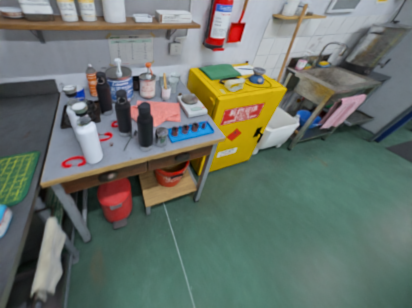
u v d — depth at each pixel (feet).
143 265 3.772
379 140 7.295
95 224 4.278
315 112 5.558
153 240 4.109
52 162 2.577
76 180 2.672
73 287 3.499
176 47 4.231
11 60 3.382
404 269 4.239
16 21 2.644
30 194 2.220
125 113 2.730
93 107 3.514
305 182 5.614
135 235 4.159
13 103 3.546
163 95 3.929
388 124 6.811
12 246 1.842
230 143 4.900
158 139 2.828
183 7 3.864
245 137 4.993
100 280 3.577
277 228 4.523
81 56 3.741
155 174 4.625
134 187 5.051
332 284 3.870
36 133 2.982
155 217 4.483
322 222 4.751
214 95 3.839
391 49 5.956
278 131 5.589
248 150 5.547
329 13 5.445
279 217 4.729
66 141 2.893
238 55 5.190
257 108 4.343
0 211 1.885
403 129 8.175
